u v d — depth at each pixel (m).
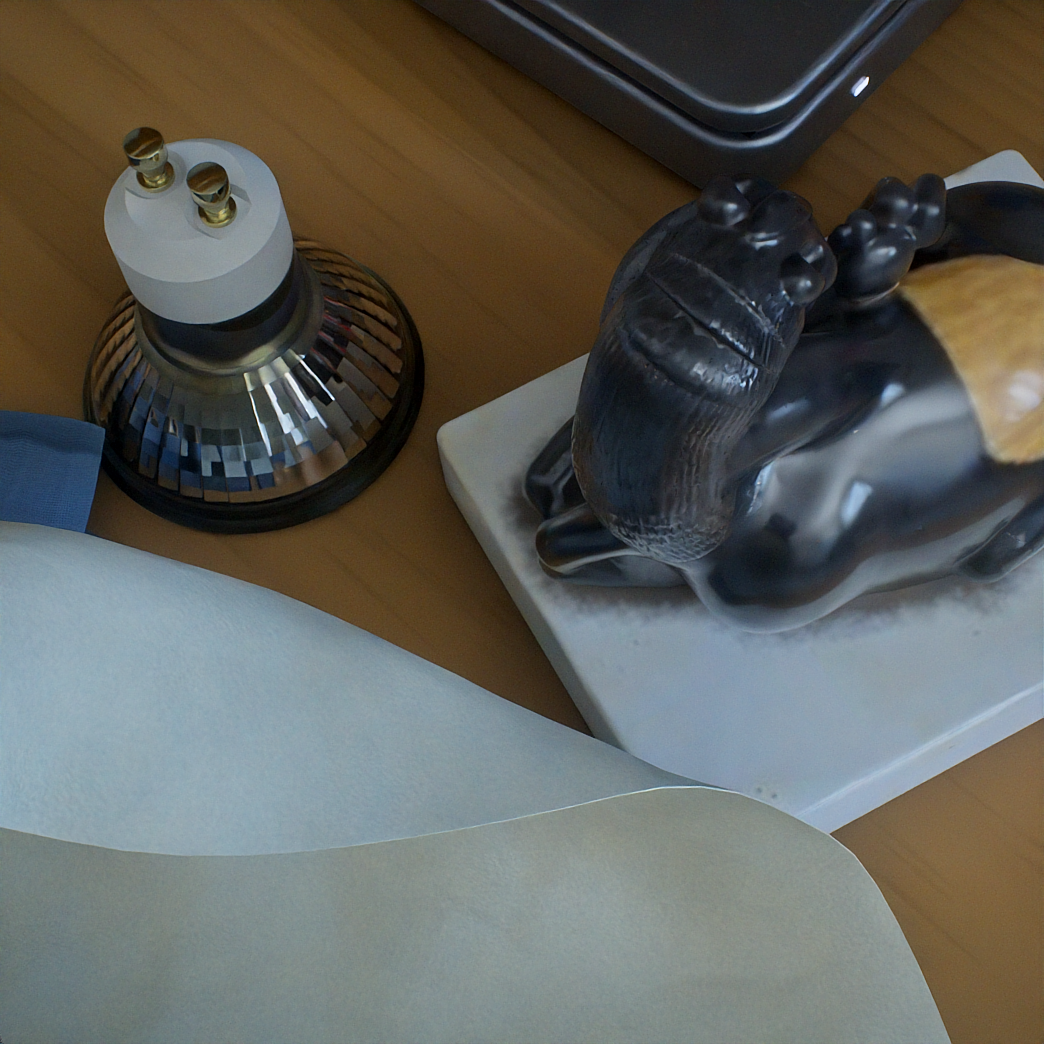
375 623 0.267
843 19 0.281
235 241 0.242
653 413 0.198
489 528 0.257
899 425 0.221
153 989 0.217
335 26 0.316
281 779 0.170
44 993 0.218
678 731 0.241
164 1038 0.212
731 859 0.201
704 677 0.244
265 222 0.245
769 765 0.238
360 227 0.298
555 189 0.299
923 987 0.199
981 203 0.238
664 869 0.206
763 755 0.239
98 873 0.225
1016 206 0.237
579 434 0.212
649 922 0.208
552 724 0.189
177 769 0.166
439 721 0.179
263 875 0.219
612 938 0.209
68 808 0.164
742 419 0.200
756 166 0.286
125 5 0.321
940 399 0.222
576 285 0.291
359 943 0.215
